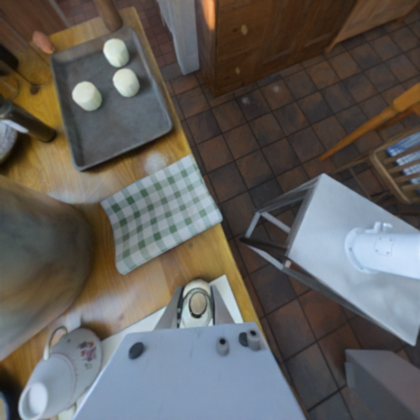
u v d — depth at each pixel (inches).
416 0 57.55
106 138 13.21
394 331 14.54
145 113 13.73
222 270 10.94
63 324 10.27
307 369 38.85
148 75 14.51
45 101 14.12
